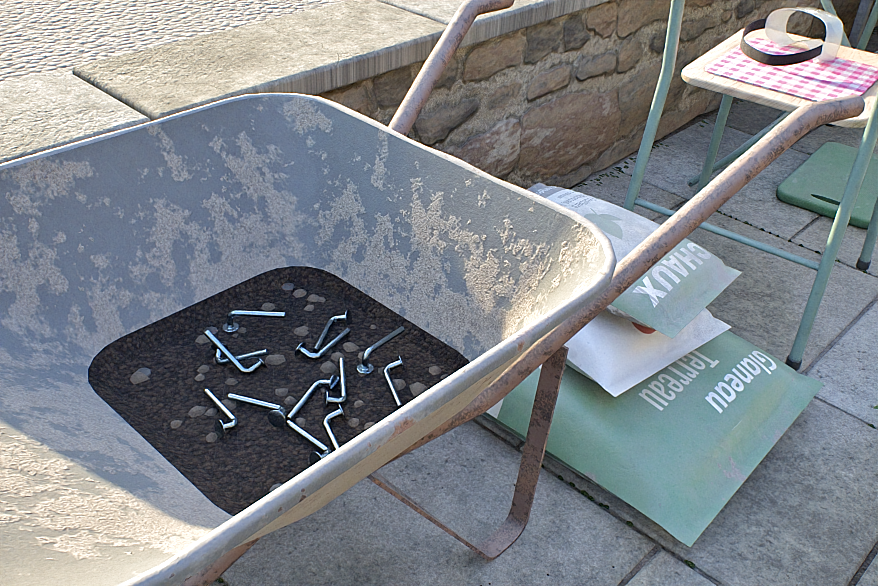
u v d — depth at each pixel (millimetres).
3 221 988
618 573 1219
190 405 1005
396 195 1121
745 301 1790
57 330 1018
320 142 1196
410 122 1347
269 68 1375
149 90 1279
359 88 1505
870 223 1852
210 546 574
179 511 809
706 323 1436
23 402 863
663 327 1265
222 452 947
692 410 1352
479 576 1204
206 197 1151
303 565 1205
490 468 1371
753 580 1221
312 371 1065
